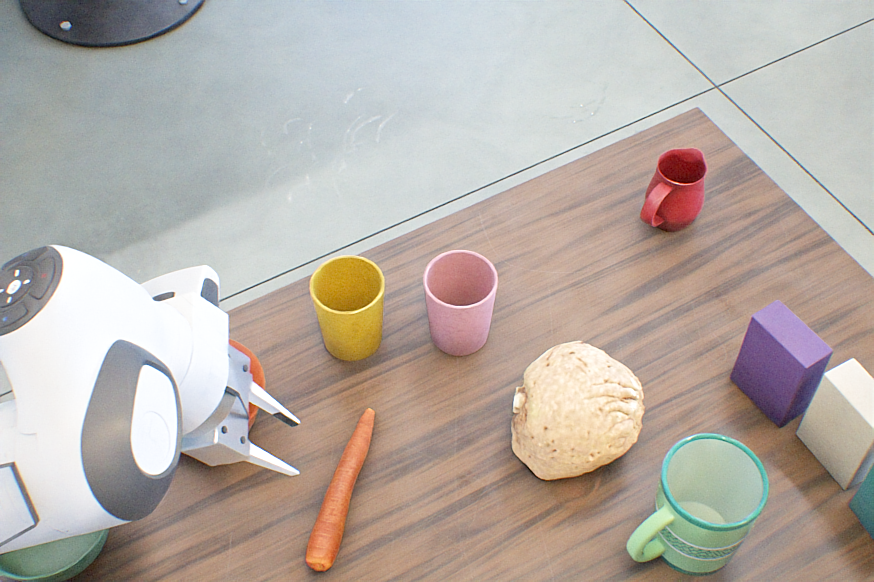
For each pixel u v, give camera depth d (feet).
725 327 3.867
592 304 3.932
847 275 4.004
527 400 3.359
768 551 3.360
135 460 2.251
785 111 7.128
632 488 3.492
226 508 3.460
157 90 7.289
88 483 2.207
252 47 7.543
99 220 6.603
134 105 7.203
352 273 3.743
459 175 6.806
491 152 6.923
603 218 4.177
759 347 3.508
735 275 4.007
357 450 3.507
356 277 3.754
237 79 7.348
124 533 3.411
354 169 6.843
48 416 2.234
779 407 3.562
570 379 3.294
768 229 4.139
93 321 2.319
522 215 4.189
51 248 2.354
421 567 3.337
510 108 7.163
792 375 3.424
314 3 7.825
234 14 7.757
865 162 6.849
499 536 3.396
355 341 3.684
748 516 3.039
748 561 3.341
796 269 4.022
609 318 3.894
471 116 7.120
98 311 2.335
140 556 3.364
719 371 3.756
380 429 3.628
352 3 7.822
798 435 3.594
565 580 3.309
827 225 6.540
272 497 3.481
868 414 3.248
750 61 7.422
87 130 7.066
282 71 7.393
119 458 2.229
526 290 3.972
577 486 3.496
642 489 3.490
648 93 7.240
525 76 7.347
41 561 3.346
